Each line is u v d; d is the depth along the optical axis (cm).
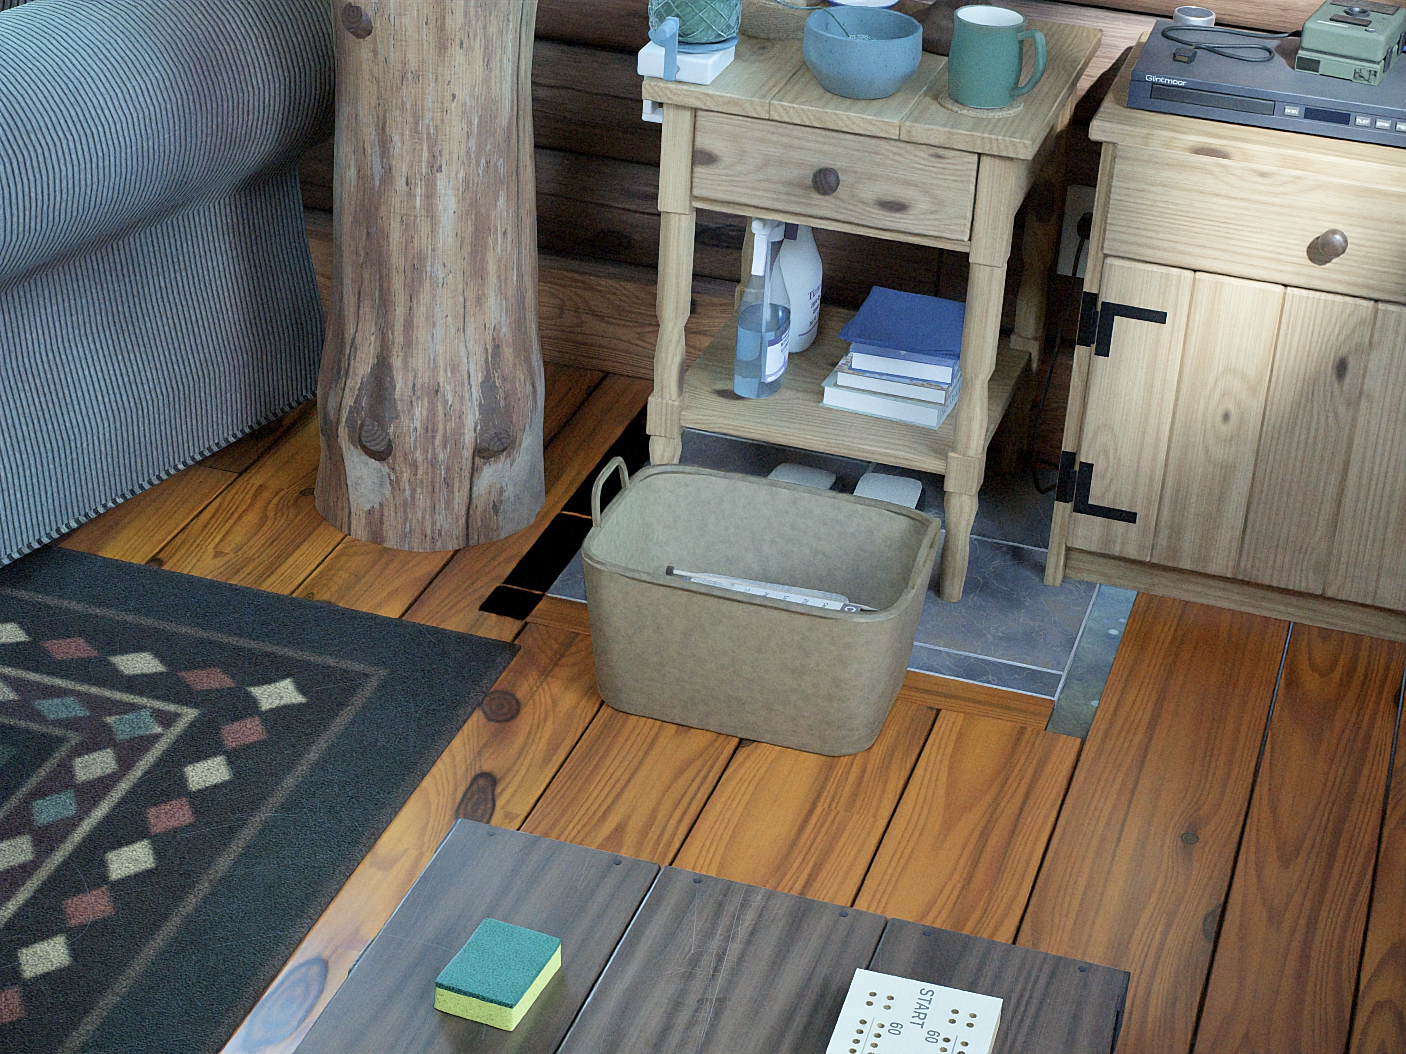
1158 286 305.3
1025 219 351.3
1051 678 309.1
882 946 187.5
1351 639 321.1
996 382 336.6
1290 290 301.1
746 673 288.5
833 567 307.8
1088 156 343.6
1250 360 305.9
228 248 331.6
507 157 310.4
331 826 273.4
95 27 296.9
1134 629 320.3
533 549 329.4
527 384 325.1
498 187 311.0
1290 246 298.7
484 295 316.4
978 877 273.3
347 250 315.5
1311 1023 255.2
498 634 310.8
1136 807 286.3
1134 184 301.0
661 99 303.3
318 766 283.0
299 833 272.0
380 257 312.5
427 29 299.1
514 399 323.4
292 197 341.2
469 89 302.9
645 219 366.4
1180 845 280.5
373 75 303.5
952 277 356.0
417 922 186.9
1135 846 279.8
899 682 300.9
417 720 292.1
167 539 326.4
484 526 329.1
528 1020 178.2
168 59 300.9
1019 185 310.3
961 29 296.5
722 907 190.5
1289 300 301.4
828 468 353.6
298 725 289.8
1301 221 297.0
